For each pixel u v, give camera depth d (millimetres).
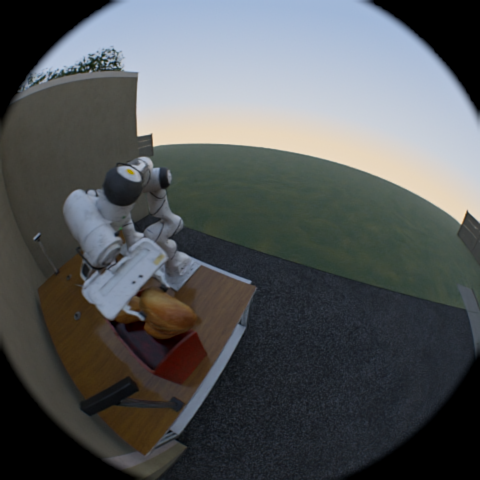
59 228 1464
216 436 588
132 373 497
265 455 416
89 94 1089
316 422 646
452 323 835
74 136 1251
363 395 743
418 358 785
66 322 565
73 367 359
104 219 298
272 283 2025
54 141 964
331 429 537
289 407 826
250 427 681
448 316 998
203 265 1184
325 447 374
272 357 1259
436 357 606
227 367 1168
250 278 2082
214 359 650
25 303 362
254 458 392
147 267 314
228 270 2176
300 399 879
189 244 2569
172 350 394
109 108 1561
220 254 2424
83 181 1702
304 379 1044
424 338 967
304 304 1762
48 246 1293
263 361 1227
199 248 2506
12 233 497
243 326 1315
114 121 1778
